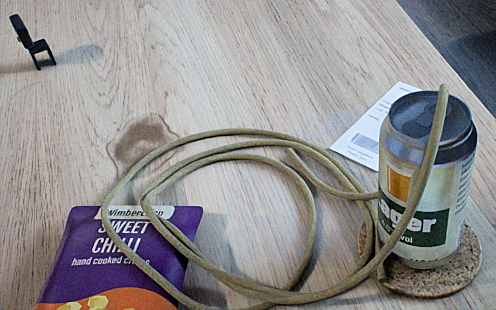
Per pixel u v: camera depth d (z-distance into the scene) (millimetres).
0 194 669
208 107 731
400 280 528
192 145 687
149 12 899
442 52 1436
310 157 652
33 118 755
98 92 777
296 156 645
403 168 451
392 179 468
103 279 525
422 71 729
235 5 885
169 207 600
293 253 568
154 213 572
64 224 627
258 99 730
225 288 550
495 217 571
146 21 882
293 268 556
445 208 471
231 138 688
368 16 823
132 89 774
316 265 555
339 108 701
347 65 755
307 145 657
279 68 768
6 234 628
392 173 464
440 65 733
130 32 867
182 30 855
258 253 572
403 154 445
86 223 588
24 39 781
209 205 621
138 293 515
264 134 680
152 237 557
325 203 605
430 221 480
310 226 578
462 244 547
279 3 874
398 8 827
